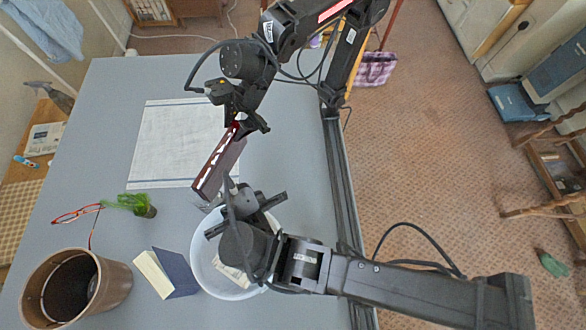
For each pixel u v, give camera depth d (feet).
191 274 2.073
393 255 4.692
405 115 6.103
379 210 5.068
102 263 1.787
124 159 2.650
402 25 7.564
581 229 4.535
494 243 4.789
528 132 5.892
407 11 7.857
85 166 2.614
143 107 2.951
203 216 2.385
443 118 6.065
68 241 2.283
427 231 4.886
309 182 2.538
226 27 7.514
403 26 7.544
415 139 5.804
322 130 2.813
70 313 1.830
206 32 7.415
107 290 1.789
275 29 1.350
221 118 2.879
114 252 2.241
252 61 1.363
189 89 1.341
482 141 5.782
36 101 4.436
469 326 0.802
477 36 6.360
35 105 4.413
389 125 5.974
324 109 2.709
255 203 1.240
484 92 6.423
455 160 5.567
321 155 2.674
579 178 5.380
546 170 5.048
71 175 2.569
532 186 5.299
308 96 3.026
